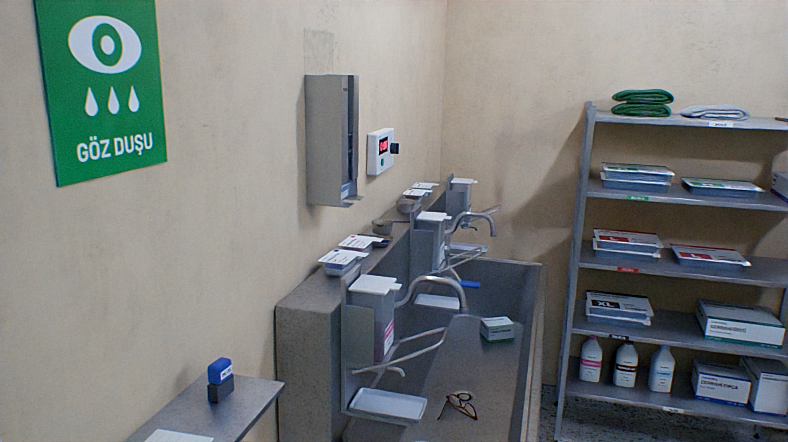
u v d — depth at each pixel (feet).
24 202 2.103
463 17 9.278
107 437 2.631
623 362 9.095
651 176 8.226
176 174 2.945
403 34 6.906
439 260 6.301
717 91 8.615
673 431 9.743
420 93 8.042
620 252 8.622
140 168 2.682
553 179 9.533
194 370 3.261
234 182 3.495
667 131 8.920
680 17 8.504
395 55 6.653
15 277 2.095
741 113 7.814
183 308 3.107
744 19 8.306
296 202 4.386
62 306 2.314
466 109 9.618
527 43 9.127
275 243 4.104
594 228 9.237
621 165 8.746
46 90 2.140
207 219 3.251
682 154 8.945
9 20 1.982
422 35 7.848
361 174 5.841
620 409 10.188
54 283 2.265
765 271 8.307
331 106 4.318
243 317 3.752
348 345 4.278
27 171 2.103
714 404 8.773
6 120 2.004
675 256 8.664
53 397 2.311
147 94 2.660
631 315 8.801
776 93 8.427
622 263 8.492
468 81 9.500
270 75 3.811
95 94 2.361
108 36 2.400
